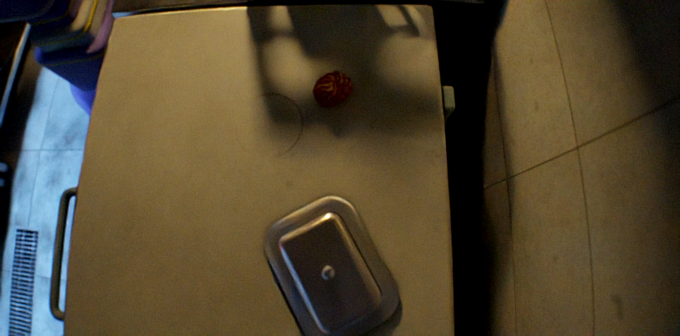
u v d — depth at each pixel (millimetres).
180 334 467
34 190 1417
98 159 537
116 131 548
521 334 489
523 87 507
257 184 519
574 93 379
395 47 570
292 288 478
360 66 563
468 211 760
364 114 542
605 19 312
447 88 562
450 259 485
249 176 522
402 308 469
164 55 581
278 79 561
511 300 533
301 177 520
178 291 482
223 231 503
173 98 560
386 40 574
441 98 549
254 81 562
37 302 1288
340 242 442
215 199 515
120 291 483
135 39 593
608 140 321
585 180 360
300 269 435
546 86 442
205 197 516
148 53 584
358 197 510
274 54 573
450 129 903
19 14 757
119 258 496
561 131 409
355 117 541
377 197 509
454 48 853
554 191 425
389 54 567
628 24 278
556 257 413
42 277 1316
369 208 505
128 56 584
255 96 555
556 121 420
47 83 1558
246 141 536
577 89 372
